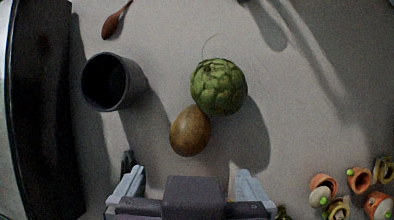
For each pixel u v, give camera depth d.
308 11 0.414
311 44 0.420
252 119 0.446
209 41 0.447
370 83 0.405
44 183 0.365
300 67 0.426
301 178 0.440
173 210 0.105
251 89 0.443
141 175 0.203
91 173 0.503
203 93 0.358
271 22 0.428
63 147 0.443
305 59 0.424
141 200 0.142
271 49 0.432
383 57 0.394
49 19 0.388
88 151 0.499
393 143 0.402
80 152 0.503
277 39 0.429
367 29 0.396
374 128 0.409
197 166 0.467
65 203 0.419
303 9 0.416
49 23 0.390
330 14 0.407
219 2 0.438
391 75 0.393
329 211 0.411
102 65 0.409
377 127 0.408
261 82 0.439
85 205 0.514
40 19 0.359
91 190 0.507
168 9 0.453
